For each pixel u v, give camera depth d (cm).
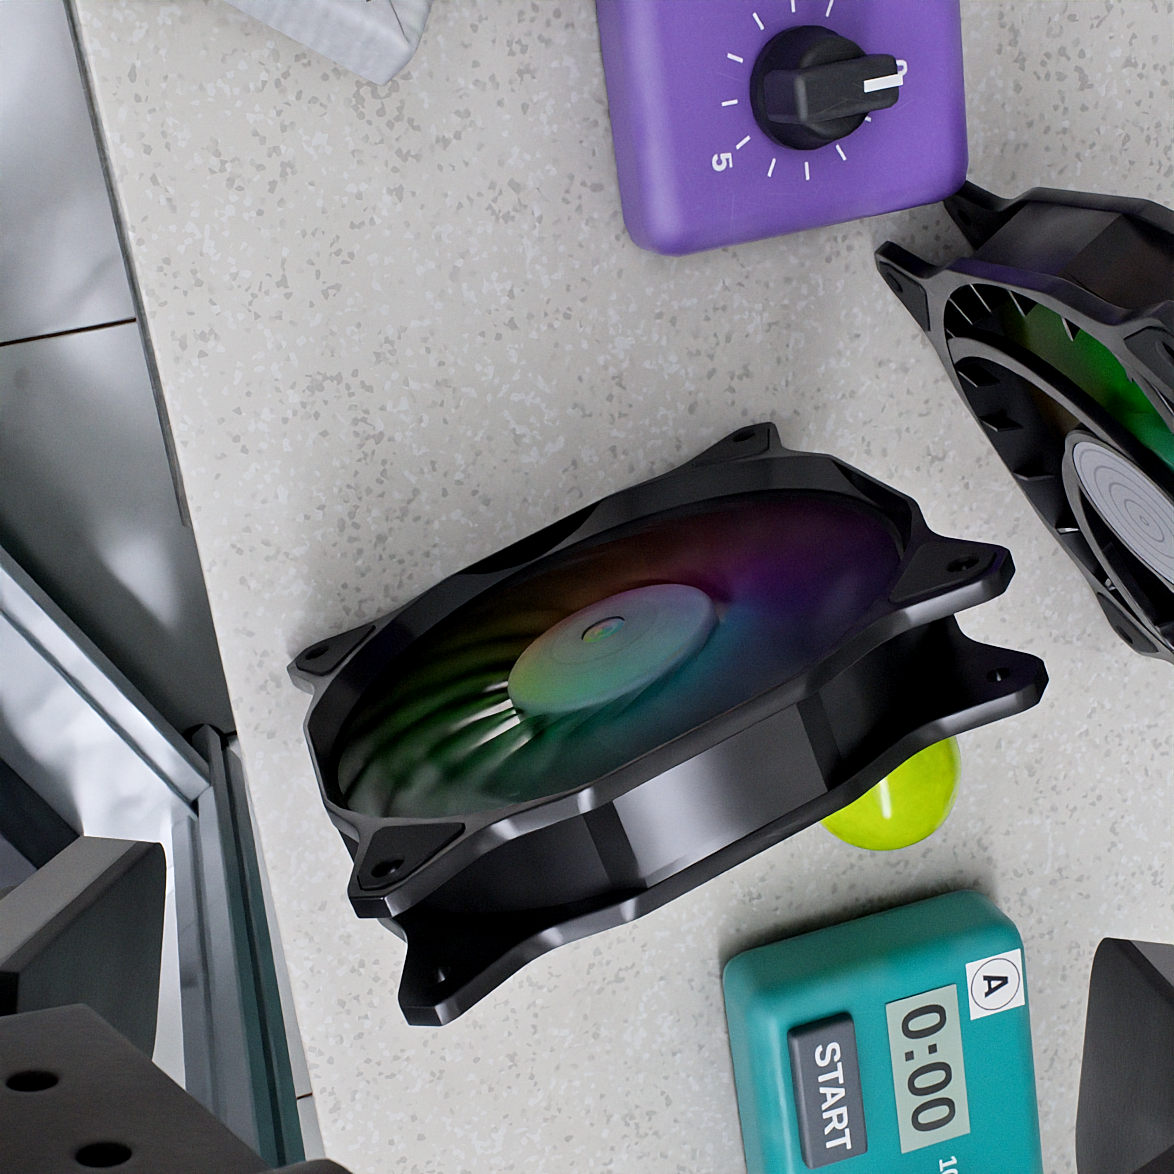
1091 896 44.2
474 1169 41.5
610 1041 41.6
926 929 40.7
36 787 112.8
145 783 114.6
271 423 35.7
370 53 28.2
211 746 123.9
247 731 37.3
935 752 38.0
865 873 42.3
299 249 35.0
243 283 34.8
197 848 112.1
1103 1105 14.6
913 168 34.8
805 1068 39.2
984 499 40.5
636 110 33.4
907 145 34.6
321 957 39.1
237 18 33.6
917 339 39.0
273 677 37.1
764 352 38.1
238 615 36.5
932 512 40.2
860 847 39.1
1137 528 35.4
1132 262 30.5
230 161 34.2
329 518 36.5
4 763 111.3
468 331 36.3
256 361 35.3
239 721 37.2
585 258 36.5
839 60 31.9
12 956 11.9
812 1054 39.1
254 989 93.2
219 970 94.3
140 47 33.3
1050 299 30.7
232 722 130.6
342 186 34.9
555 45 35.3
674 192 33.6
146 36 33.2
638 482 38.1
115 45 33.1
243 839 113.3
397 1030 40.0
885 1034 40.0
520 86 35.3
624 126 34.1
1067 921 44.2
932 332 38.0
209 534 35.9
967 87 37.8
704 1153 43.1
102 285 120.3
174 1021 135.6
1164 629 39.2
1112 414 34.1
